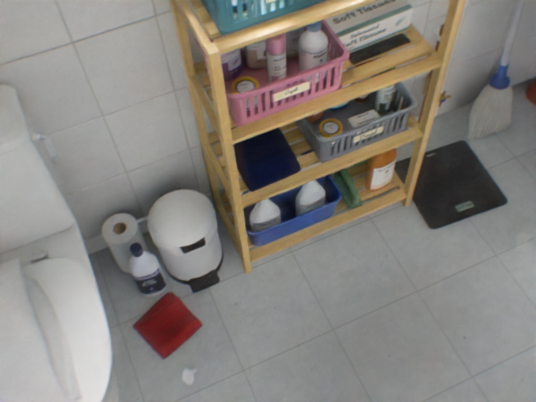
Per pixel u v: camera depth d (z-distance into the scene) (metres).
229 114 1.458
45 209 1.498
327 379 1.762
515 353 1.780
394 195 2.025
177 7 1.374
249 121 1.438
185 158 1.868
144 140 1.729
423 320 1.850
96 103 1.550
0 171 1.336
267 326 1.861
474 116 2.153
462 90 2.238
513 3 1.963
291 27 1.212
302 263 1.977
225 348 1.828
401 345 1.809
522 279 1.910
